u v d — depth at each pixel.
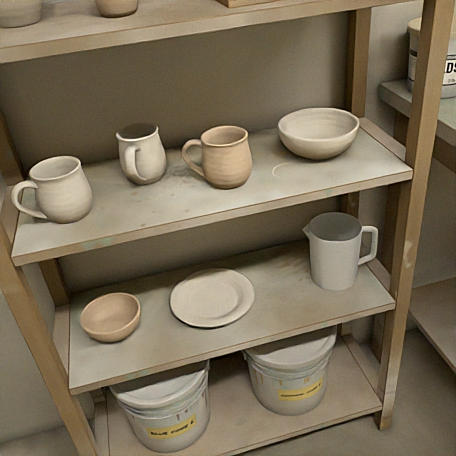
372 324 1.634
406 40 1.124
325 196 0.908
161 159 0.948
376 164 0.959
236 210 0.873
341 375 1.427
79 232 0.849
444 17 0.782
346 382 1.405
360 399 1.356
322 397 1.357
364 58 1.072
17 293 0.845
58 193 0.828
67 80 0.978
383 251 1.390
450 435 1.375
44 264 1.134
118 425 1.352
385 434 1.394
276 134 1.111
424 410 1.445
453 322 1.399
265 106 1.119
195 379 1.164
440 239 1.503
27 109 0.987
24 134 1.011
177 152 1.077
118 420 1.365
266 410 1.352
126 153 0.888
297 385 1.245
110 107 1.028
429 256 1.531
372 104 1.190
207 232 1.262
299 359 1.187
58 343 1.104
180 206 0.891
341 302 1.136
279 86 1.102
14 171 1.001
